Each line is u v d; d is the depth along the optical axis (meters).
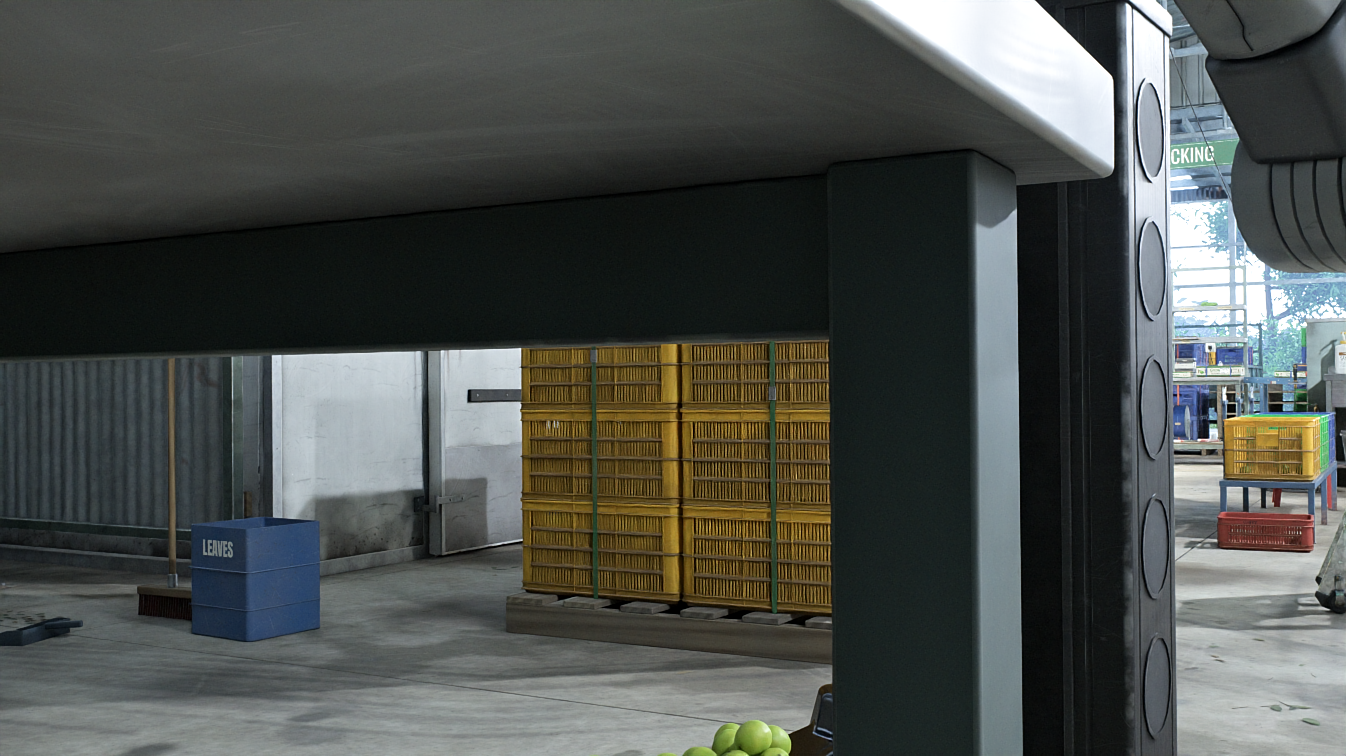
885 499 0.333
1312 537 6.142
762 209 0.367
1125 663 0.784
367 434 5.896
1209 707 3.208
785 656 3.811
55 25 0.209
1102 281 0.792
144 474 4.882
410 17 0.206
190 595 4.561
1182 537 6.784
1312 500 6.474
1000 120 0.290
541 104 0.270
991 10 0.265
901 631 0.331
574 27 0.213
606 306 0.393
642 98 0.265
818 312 0.359
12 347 0.536
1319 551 6.169
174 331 0.488
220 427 4.687
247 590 4.155
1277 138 0.615
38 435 5.208
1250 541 6.218
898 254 0.332
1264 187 0.634
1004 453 0.342
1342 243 0.614
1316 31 0.571
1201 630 4.213
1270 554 6.076
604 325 0.393
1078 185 0.800
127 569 5.851
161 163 0.335
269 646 4.086
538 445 4.335
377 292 0.438
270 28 0.212
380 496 5.964
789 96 0.264
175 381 4.810
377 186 0.375
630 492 4.569
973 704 0.322
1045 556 0.811
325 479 5.667
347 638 4.207
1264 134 0.618
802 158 0.336
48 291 0.525
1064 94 0.319
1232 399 15.067
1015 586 0.349
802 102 0.270
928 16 0.231
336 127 0.291
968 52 0.251
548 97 0.263
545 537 4.320
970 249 0.323
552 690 3.452
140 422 4.887
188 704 3.333
